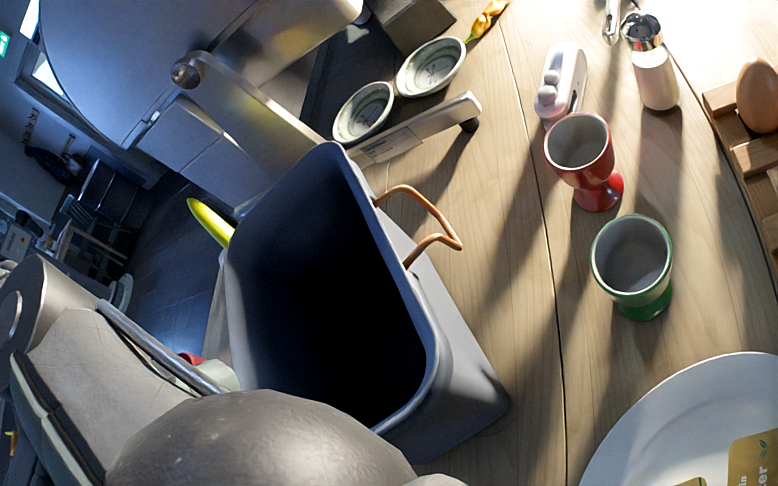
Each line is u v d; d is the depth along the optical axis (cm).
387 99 53.1
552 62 34.9
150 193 403.4
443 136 45.1
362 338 37.3
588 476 20.6
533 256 32.4
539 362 28.1
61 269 289.3
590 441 23.1
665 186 27.4
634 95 32.3
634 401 22.6
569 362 26.7
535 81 40.4
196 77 36.4
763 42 24.6
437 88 46.3
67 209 372.0
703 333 21.4
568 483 22.5
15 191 349.5
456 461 28.1
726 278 21.7
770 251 18.4
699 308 22.3
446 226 26.5
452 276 36.3
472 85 46.1
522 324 30.3
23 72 286.9
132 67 38.3
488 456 26.9
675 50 31.0
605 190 29.4
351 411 28.3
